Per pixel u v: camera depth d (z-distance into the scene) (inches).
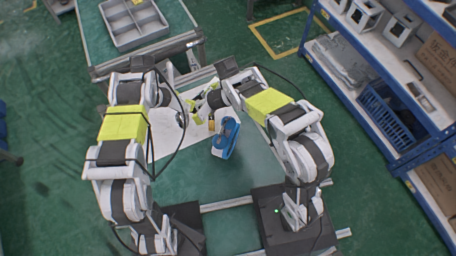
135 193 15.66
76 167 69.36
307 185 19.95
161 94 23.40
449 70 49.96
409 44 58.63
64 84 83.16
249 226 28.45
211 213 29.21
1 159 64.72
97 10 46.68
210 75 38.47
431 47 51.79
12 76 86.07
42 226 61.86
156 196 30.27
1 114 76.62
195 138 33.64
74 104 79.22
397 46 58.11
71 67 86.58
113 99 18.59
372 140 70.84
